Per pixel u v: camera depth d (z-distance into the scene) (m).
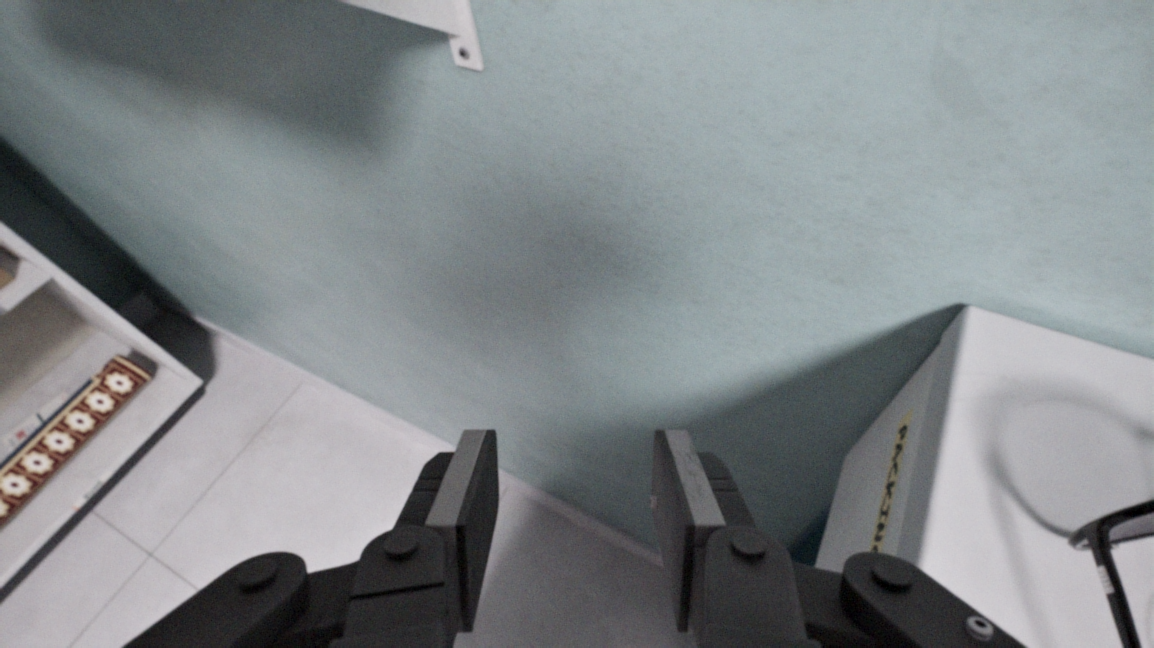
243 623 0.070
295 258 0.765
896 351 0.363
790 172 0.299
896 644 0.070
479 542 0.105
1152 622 0.214
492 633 1.057
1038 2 0.199
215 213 0.780
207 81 0.515
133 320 1.523
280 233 0.720
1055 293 0.280
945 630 0.069
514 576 1.111
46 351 1.364
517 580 1.106
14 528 1.157
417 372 0.904
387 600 0.074
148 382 1.328
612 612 1.061
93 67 0.607
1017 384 0.274
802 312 0.376
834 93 0.257
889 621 0.071
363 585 0.076
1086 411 0.264
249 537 1.197
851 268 0.329
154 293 1.490
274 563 0.078
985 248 0.279
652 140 0.326
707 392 0.517
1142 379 0.270
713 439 0.585
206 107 0.554
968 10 0.210
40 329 1.337
